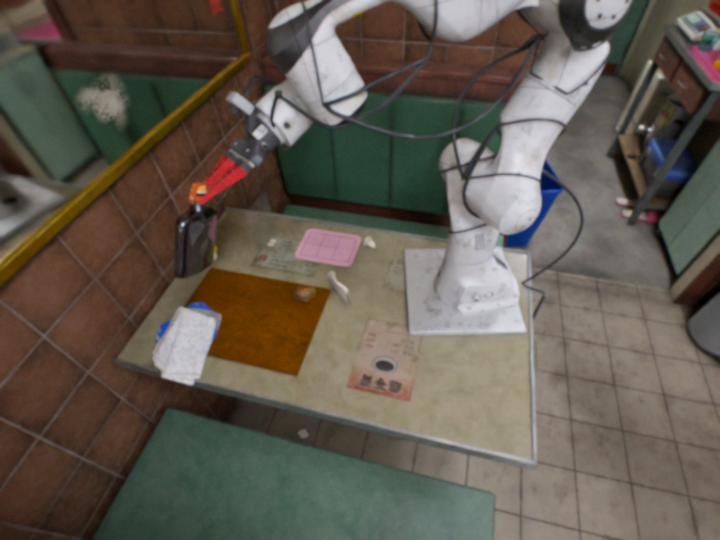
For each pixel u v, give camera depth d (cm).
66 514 86.4
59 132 69.6
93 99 74.9
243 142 66.6
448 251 90.6
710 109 172.4
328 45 53.4
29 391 73.5
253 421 157.2
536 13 57.9
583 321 184.3
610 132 297.6
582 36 53.4
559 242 219.7
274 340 95.2
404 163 147.7
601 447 146.4
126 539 93.3
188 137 106.5
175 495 99.7
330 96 57.1
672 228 202.6
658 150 217.8
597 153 278.6
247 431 110.3
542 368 168.9
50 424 79.2
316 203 181.0
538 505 134.4
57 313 76.8
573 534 128.3
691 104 177.9
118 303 92.1
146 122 89.3
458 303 96.3
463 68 124.6
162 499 99.1
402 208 165.2
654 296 192.7
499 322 95.0
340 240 117.5
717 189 172.0
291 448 106.9
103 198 82.9
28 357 72.3
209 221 68.1
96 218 82.0
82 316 82.7
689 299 185.0
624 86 351.0
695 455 143.0
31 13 61.2
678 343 174.7
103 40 74.7
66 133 71.0
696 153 232.8
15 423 71.8
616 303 190.6
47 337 75.7
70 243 77.1
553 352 173.9
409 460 145.8
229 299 104.0
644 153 231.5
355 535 93.0
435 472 142.7
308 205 183.3
